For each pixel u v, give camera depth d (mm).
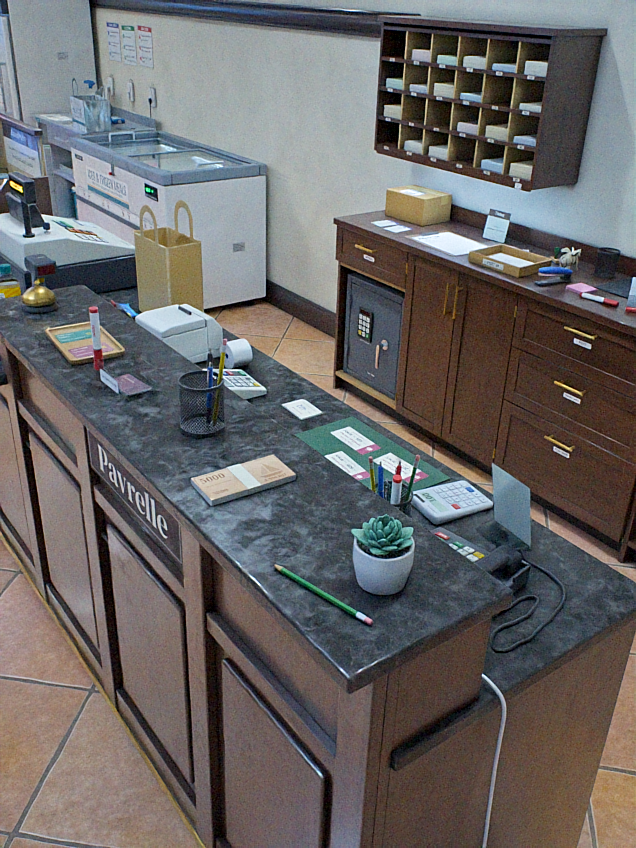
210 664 1516
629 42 2869
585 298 2838
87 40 6193
